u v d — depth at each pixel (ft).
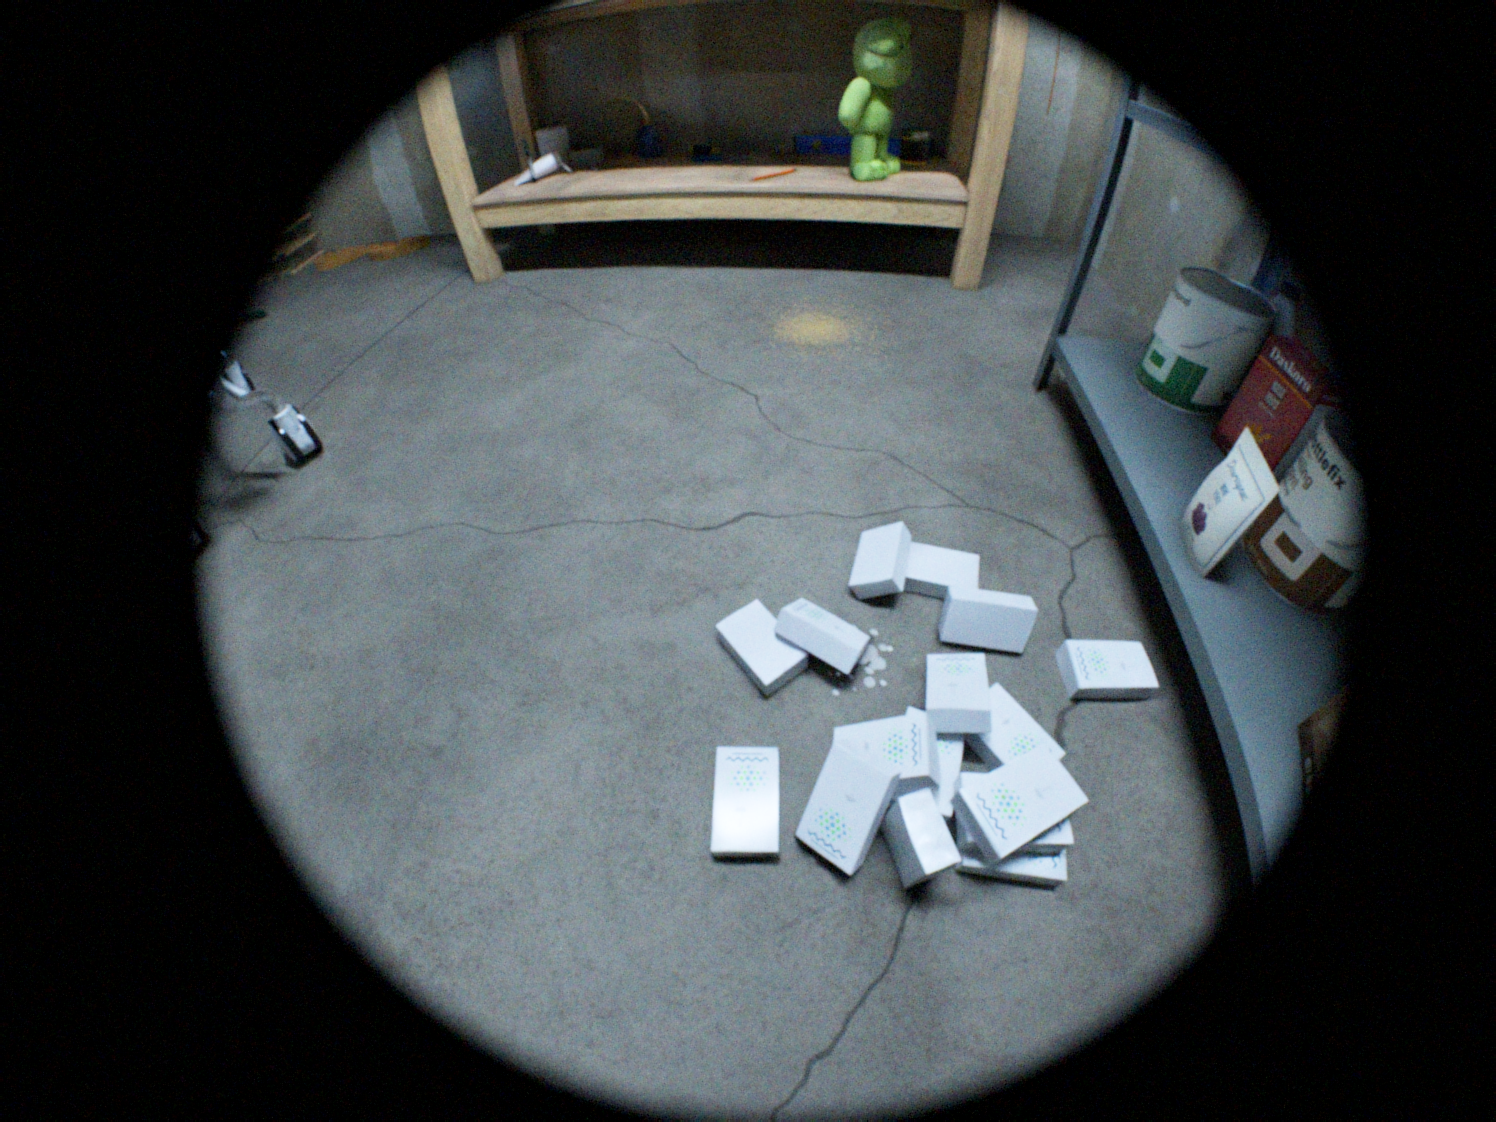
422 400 3.470
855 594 2.276
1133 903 1.469
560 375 3.615
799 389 3.437
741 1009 1.336
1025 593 2.309
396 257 5.795
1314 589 1.654
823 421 3.194
